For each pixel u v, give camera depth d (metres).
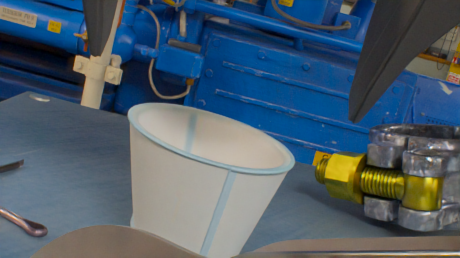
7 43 1.826
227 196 0.198
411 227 0.297
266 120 1.714
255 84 1.696
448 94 2.068
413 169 0.294
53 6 1.595
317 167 0.333
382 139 0.325
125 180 0.293
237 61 1.687
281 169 0.206
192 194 0.199
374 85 0.177
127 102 1.917
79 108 0.406
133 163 0.222
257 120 1.715
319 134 1.716
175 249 0.138
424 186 0.294
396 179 0.306
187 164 0.196
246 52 1.681
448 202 0.312
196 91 1.708
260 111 1.710
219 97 1.708
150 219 0.214
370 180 0.313
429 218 0.295
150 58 1.716
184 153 0.195
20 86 1.784
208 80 1.700
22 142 0.308
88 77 1.445
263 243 0.261
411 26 0.162
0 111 0.352
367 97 0.181
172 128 0.262
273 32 1.778
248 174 0.196
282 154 0.231
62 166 0.289
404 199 0.301
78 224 0.232
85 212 0.244
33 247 0.206
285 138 1.715
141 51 1.610
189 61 1.578
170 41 1.604
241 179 0.197
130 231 0.146
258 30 1.780
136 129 0.212
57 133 0.338
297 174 0.385
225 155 0.262
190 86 1.724
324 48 1.753
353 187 0.313
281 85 1.694
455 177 0.311
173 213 0.205
